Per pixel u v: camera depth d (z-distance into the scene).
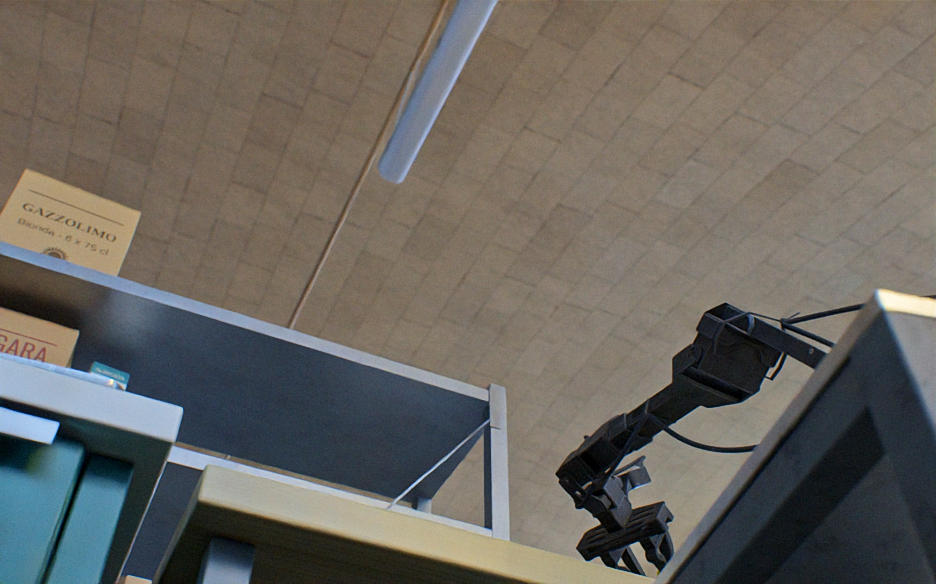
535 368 7.458
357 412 2.064
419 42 5.248
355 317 7.091
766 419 7.850
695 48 5.084
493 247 6.529
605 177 5.964
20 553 0.732
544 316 7.034
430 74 2.975
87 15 5.288
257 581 0.890
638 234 6.350
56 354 1.792
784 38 4.958
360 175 3.866
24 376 0.804
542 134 5.720
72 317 1.870
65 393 0.809
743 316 1.079
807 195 5.936
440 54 2.924
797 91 5.254
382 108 5.657
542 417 7.865
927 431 0.477
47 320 1.878
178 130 5.893
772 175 5.823
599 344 7.242
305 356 1.938
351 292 6.909
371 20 5.157
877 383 0.525
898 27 4.804
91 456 0.831
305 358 1.942
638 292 6.799
